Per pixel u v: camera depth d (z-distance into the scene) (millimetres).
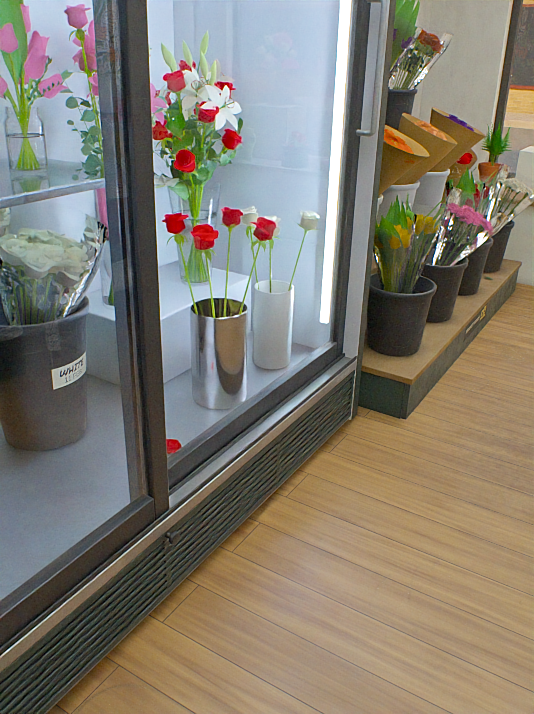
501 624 1381
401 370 2136
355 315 1942
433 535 1639
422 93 3938
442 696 1219
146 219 1038
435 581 1493
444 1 3688
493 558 1567
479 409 2236
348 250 1853
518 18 3586
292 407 1714
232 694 1213
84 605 1133
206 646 1312
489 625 1378
